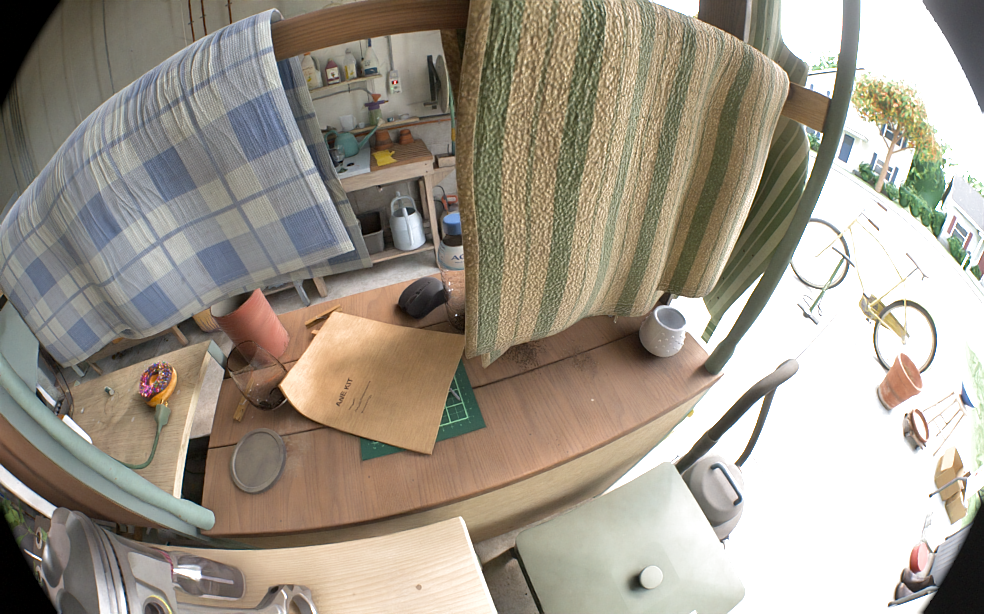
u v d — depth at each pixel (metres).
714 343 1.538
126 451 0.290
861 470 0.745
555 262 0.214
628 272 0.268
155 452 0.309
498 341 0.261
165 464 0.299
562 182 0.172
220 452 0.355
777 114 0.195
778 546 0.690
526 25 0.107
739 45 0.137
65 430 0.090
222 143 0.101
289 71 0.123
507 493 0.410
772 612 0.485
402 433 0.398
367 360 0.491
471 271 0.201
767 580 0.601
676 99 0.163
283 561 0.244
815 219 1.593
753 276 0.449
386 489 0.345
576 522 0.514
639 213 0.226
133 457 0.287
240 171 0.114
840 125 0.153
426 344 0.518
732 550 0.753
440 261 0.444
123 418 0.338
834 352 1.354
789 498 0.825
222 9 0.881
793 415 1.119
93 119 0.050
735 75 0.158
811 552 0.597
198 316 1.589
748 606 0.553
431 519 0.398
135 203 0.091
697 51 0.134
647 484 0.553
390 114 1.860
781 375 0.420
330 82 1.464
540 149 0.156
